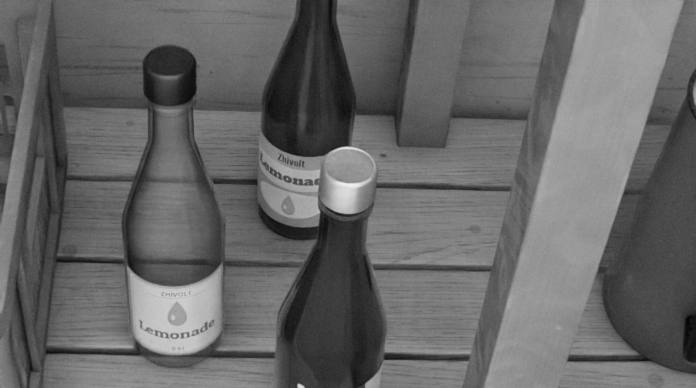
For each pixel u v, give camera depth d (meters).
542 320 0.631
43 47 0.862
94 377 0.888
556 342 0.645
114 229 0.982
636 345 0.934
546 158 0.551
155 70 0.733
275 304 0.945
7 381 0.741
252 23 1.041
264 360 0.910
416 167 1.053
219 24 1.040
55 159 0.983
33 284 0.872
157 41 1.050
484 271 0.983
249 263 0.976
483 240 1.005
